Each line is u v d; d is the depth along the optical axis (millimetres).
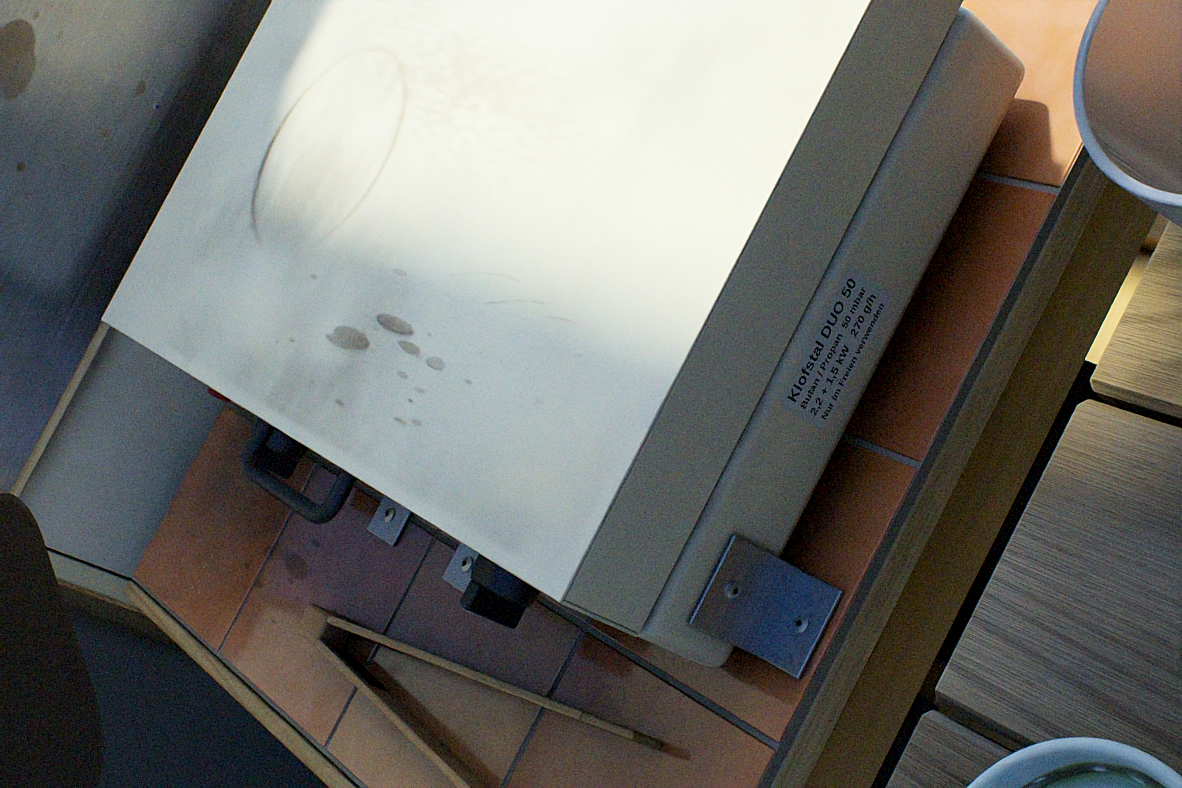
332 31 1056
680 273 735
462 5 957
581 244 792
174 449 1244
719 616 759
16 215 1113
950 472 779
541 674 883
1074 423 543
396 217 916
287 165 1026
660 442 716
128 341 1202
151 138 1153
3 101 1089
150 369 1217
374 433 848
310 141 1018
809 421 765
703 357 718
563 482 734
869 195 754
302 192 1000
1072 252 790
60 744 109
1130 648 499
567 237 802
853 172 741
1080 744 471
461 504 777
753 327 730
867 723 816
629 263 762
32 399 1151
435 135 921
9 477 1155
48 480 1193
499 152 871
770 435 753
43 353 1147
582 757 839
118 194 1149
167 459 1243
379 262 909
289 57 1083
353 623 1013
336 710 991
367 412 860
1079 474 534
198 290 1042
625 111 810
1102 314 842
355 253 930
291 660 1041
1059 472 540
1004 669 525
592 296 771
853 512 782
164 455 1241
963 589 833
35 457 1164
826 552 784
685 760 793
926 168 768
